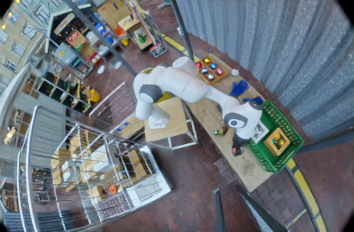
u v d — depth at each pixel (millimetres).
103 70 3458
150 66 2682
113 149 1116
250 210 1138
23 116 1683
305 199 888
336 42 138
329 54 201
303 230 695
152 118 1057
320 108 389
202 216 1371
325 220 542
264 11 382
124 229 1580
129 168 1405
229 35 775
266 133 762
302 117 558
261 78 794
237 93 931
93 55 3624
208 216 1347
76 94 2598
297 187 1023
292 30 314
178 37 2798
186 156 1755
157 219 1524
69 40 2626
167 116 1100
